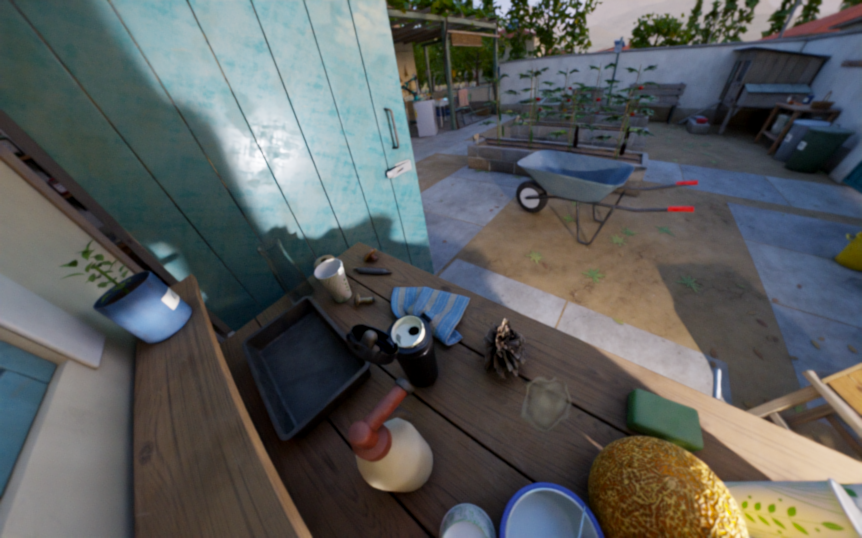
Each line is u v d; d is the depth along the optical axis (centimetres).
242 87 56.7
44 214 35.2
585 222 211.1
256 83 58.3
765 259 141.2
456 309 58.4
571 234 200.4
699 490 17.8
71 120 39.0
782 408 65.1
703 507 16.8
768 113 363.8
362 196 98.2
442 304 60.4
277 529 15.9
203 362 30.1
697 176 254.3
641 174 217.9
